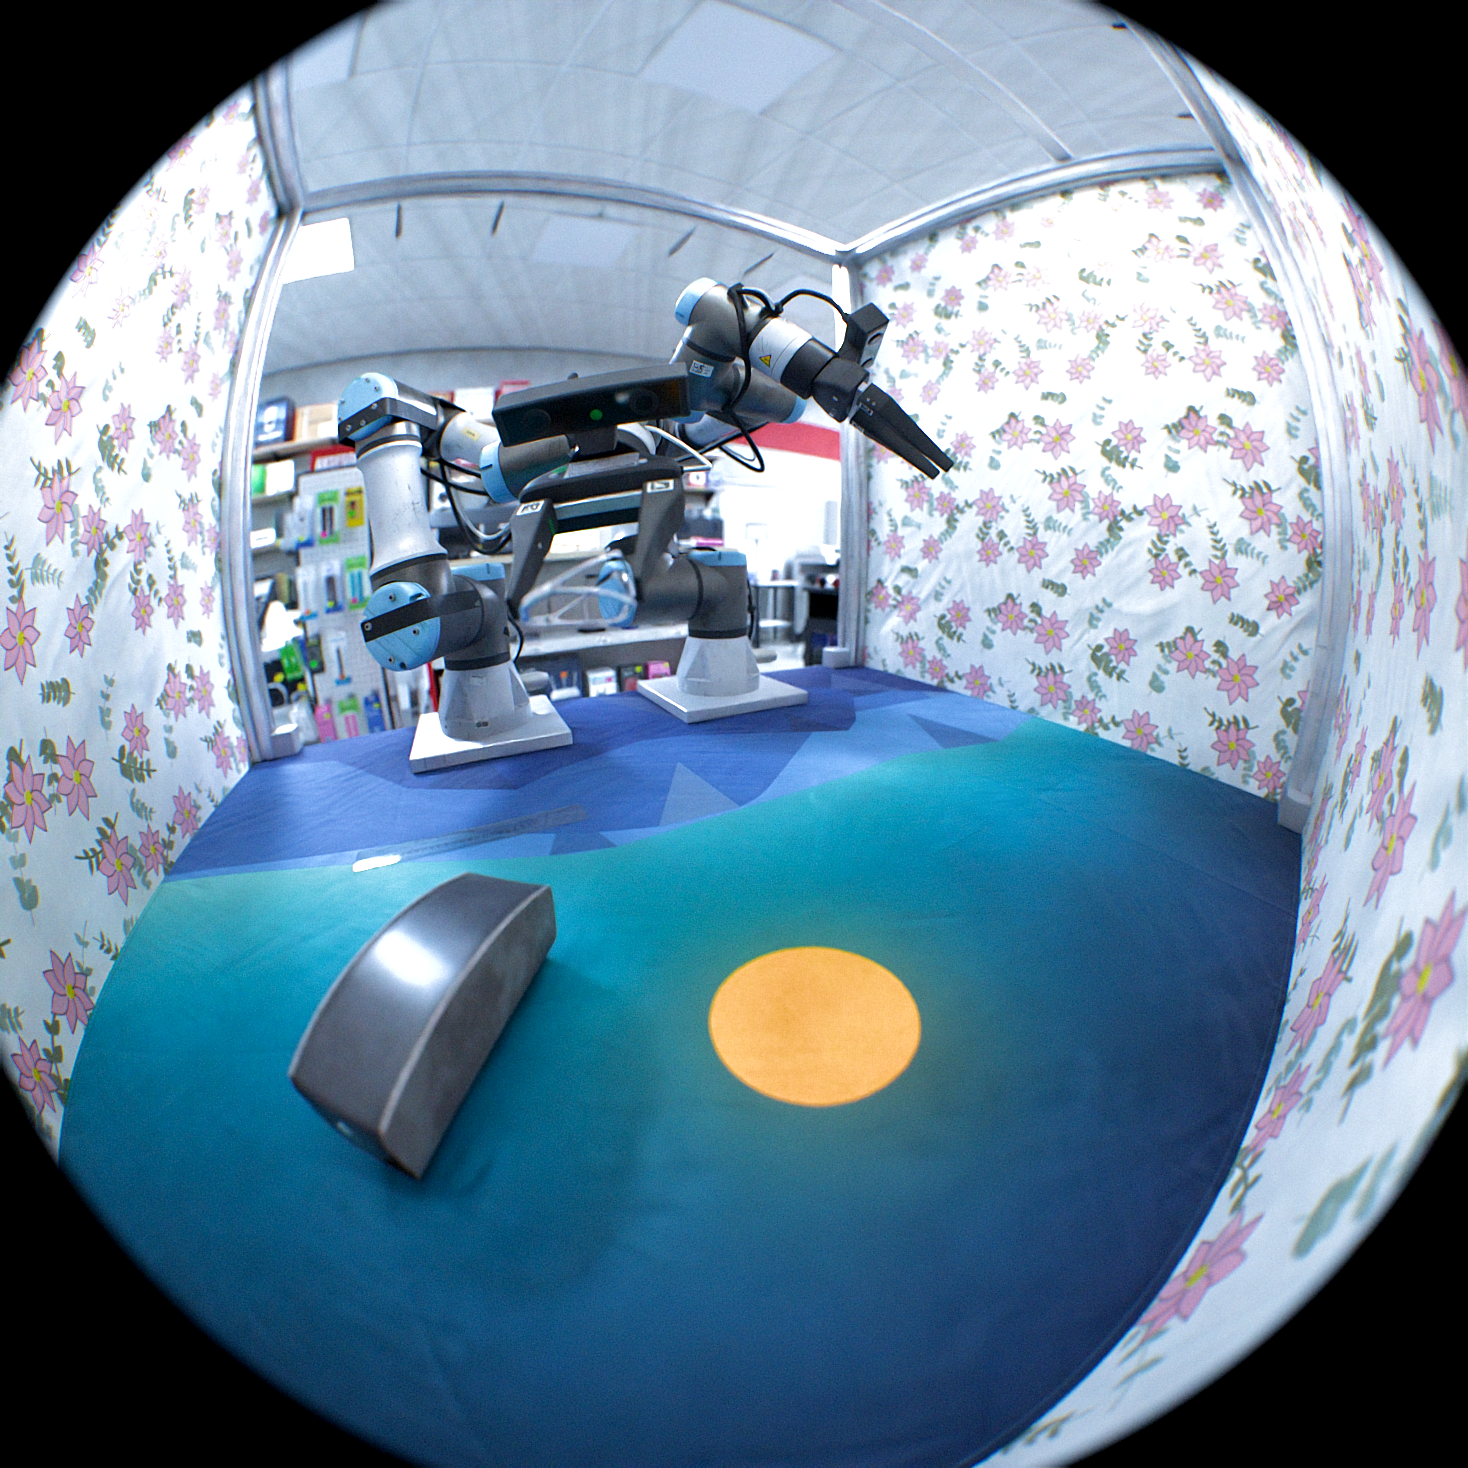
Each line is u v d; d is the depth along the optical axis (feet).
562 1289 0.281
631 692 2.692
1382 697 0.407
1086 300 1.372
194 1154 0.200
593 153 3.983
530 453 1.215
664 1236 0.374
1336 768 0.718
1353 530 0.651
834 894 1.055
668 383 0.830
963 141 3.213
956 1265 0.300
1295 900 0.713
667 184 5.143
